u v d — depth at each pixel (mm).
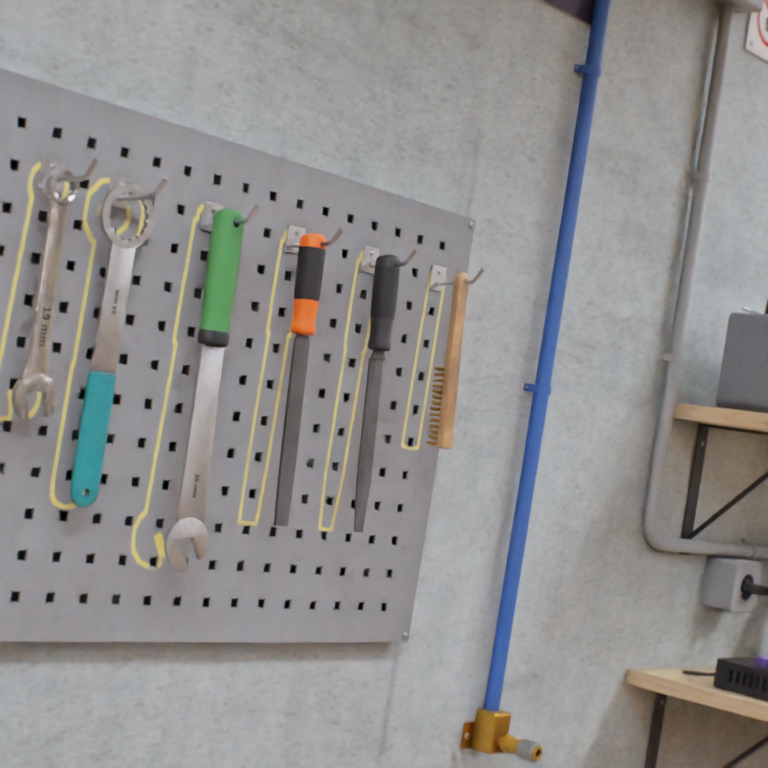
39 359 1339
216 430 1539
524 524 1914
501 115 1841
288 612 1637
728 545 2289
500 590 1929
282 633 1633
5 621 1377
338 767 1743
